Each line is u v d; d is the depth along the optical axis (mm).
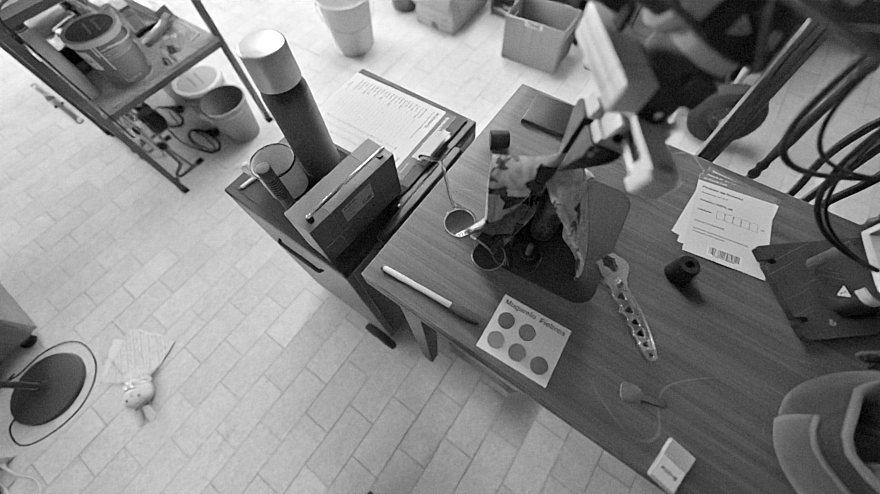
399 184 688
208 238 1406
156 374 1177
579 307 463
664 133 289
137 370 1172
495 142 563
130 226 1448
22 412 1120
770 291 463
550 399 416
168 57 1215
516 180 368
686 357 430
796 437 341
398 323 1126
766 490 369
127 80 1167
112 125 1174
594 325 452
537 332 450
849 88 234
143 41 1267
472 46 1874
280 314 1252
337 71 1829
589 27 263
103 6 1349
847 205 1355
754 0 208
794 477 345
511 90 1712
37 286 1343
